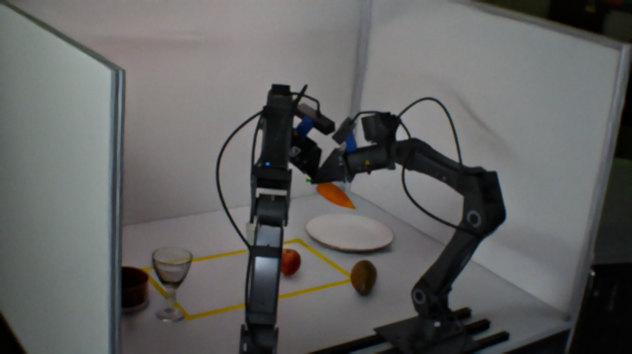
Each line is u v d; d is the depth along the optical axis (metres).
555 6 4.888
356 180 3.037
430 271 2.031
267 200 1.800
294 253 2.397
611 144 2.143
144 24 2.439
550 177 2.331
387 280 2.441
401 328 2.137
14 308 1.957
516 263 2.470
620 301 2.784
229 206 2.820
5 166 1.865
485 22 2.455
